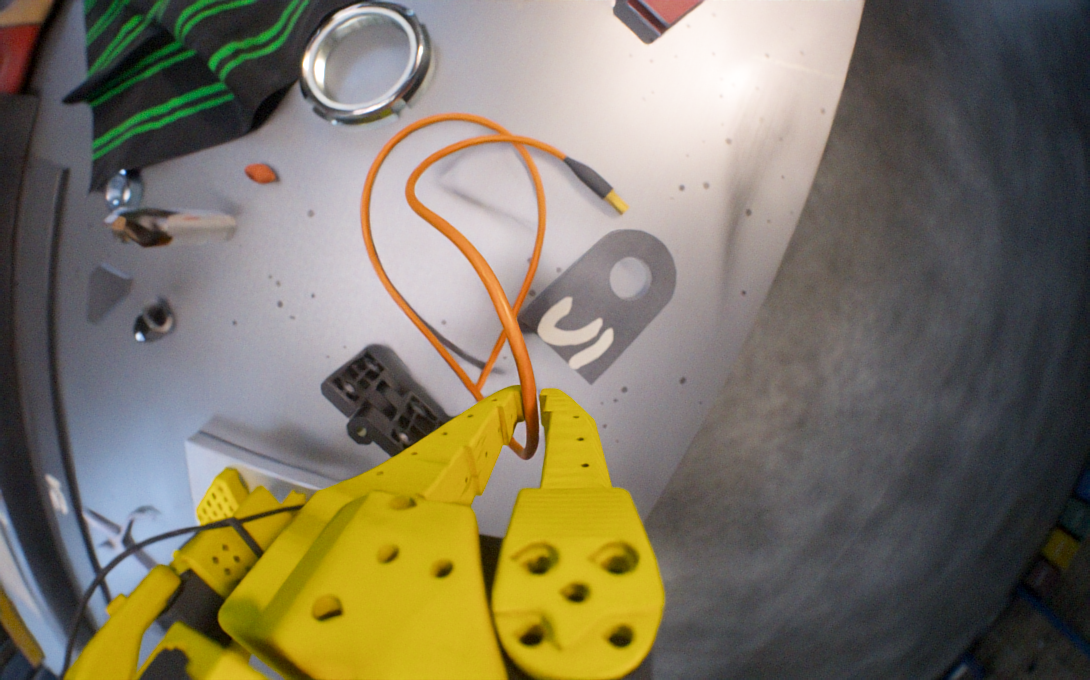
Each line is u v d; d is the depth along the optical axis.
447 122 0.197
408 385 0.237
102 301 0.187
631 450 0.266
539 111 0.200
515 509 0.056
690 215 0.225
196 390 0.221
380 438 0.181
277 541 0.056
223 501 0.211
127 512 0.241
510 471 0.261
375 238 0.211
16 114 0.106
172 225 0.142
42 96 0.126
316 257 0.209
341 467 0.248
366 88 0.185
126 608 0.088
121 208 0.166
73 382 0.203
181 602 0.112
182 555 0.126
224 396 0.225
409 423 0.208
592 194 0.217
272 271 0.208
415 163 0.202
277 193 0.195
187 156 0.178
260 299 0.211
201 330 0.211
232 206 0.193
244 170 0.182
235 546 0.153
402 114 0.193
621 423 0.259
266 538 0.177
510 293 0.228
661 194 0.220
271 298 0.212
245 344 0.217
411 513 0.054
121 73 0.136
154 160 0.168
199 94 0.166
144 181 0.176
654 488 0.277
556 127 0.204
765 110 0.210
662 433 0.265
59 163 0.152
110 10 0.122
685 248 0.231
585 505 0.056
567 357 0.232
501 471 0.260
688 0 0.172
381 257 0.214
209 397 0.224
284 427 0.236
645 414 0.259
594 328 0.228
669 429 0.264
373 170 0.196
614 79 0.198
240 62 0.146
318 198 0.200
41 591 0.201
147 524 0.247
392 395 0.215
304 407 0.233
